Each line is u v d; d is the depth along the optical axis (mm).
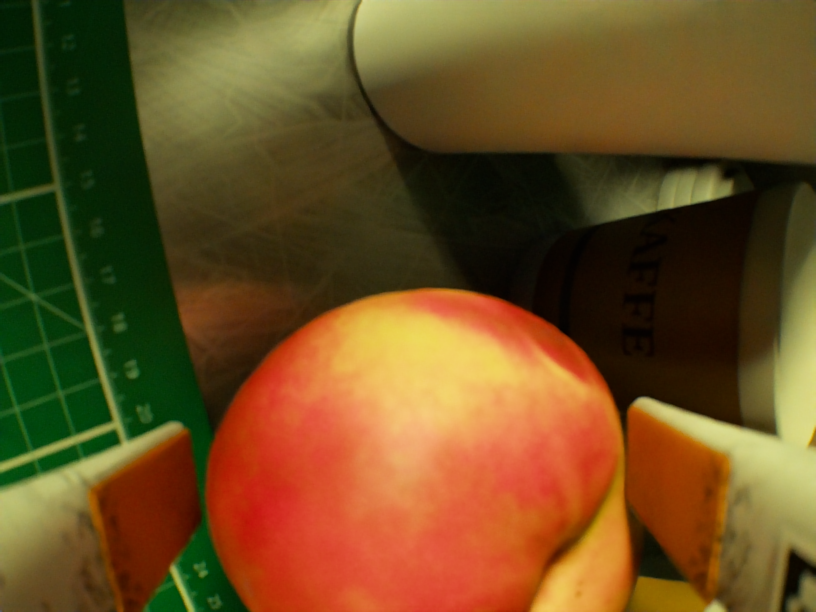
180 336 125
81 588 62
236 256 137
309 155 149
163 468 92
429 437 84
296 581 81
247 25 135
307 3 146
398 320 100
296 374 98
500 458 85
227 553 91
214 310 133
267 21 139
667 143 112
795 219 167
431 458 83
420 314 102
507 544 82
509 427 87
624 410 178
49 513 60
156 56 121
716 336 136
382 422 86
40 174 103
